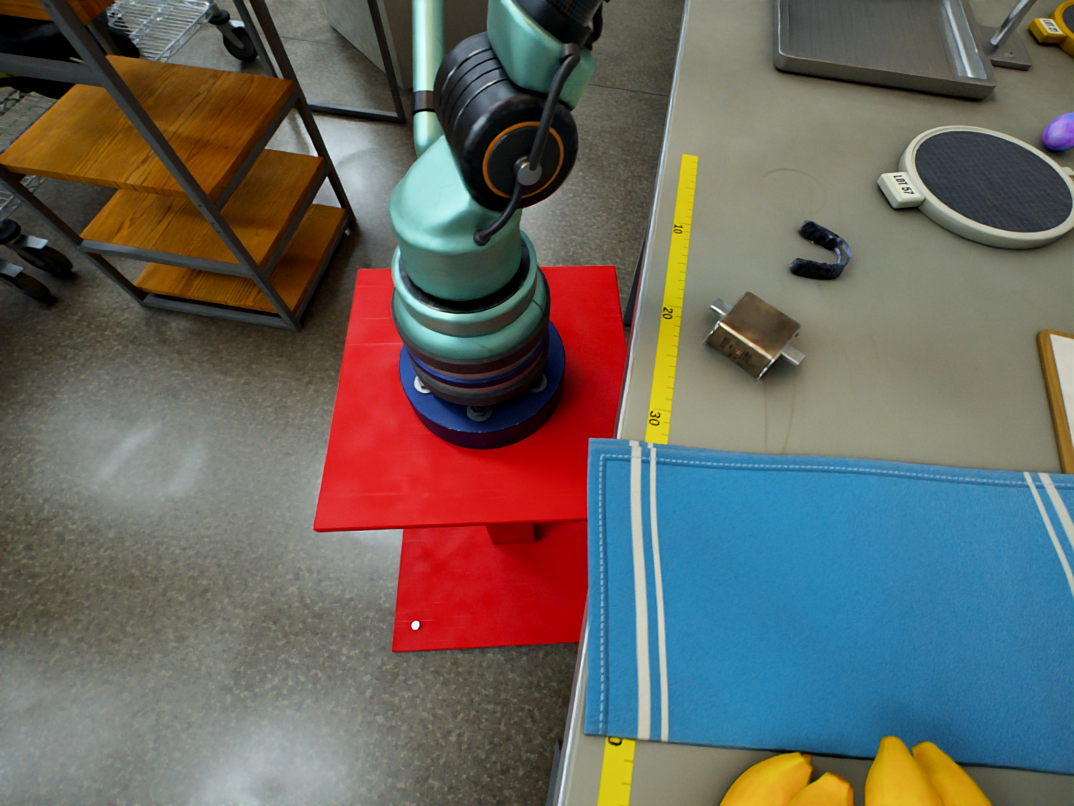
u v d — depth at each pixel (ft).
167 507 3.975
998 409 1.249
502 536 3.603
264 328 4.798
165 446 4.212
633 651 0.959
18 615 3.584
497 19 0.820
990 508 1.116
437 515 1.595
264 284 4.173
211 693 3.400
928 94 1.876
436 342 1.290
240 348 4.685
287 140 6.085
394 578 3.780
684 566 1.040
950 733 0.917
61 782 3.153
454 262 1.080
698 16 2.087
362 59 6.928
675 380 1.259
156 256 4.095
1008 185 1.582
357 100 6.495
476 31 6.674
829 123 1.774
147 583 3.710
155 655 3.495
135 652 3.499
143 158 3.597
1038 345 1.342
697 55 1.950
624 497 1.100
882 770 0.741
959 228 1.513
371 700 3.410
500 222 1.002
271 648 3.537
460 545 3.867
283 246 4.336
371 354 1.868
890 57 1.963
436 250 1.052
